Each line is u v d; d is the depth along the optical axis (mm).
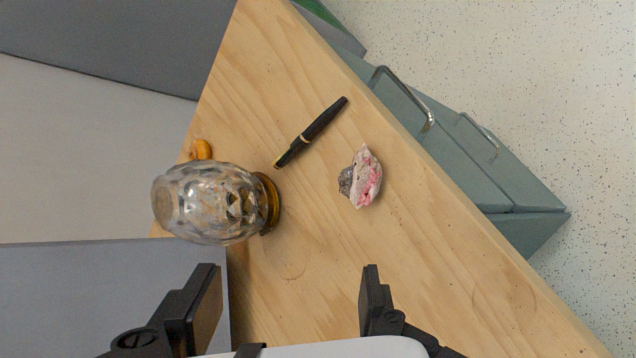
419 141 401
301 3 1037
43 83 702
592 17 918
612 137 919
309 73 343
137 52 824
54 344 298
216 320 142
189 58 903
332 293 353
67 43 735
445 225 287
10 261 281
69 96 721
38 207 538
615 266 941
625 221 921
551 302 256
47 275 295
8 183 535
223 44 400
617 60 900
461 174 421
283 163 355
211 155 426
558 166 988
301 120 353
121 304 327
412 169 298
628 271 928
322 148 343
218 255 381
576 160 964
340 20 1302
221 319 385
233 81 398
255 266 407
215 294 137
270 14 361
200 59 921
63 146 636
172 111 899
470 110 1095
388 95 462
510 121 1040
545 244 1022
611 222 937
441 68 1129
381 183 314
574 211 978
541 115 998
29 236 504
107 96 790
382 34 1222
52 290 297
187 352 117
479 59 1068
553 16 962
